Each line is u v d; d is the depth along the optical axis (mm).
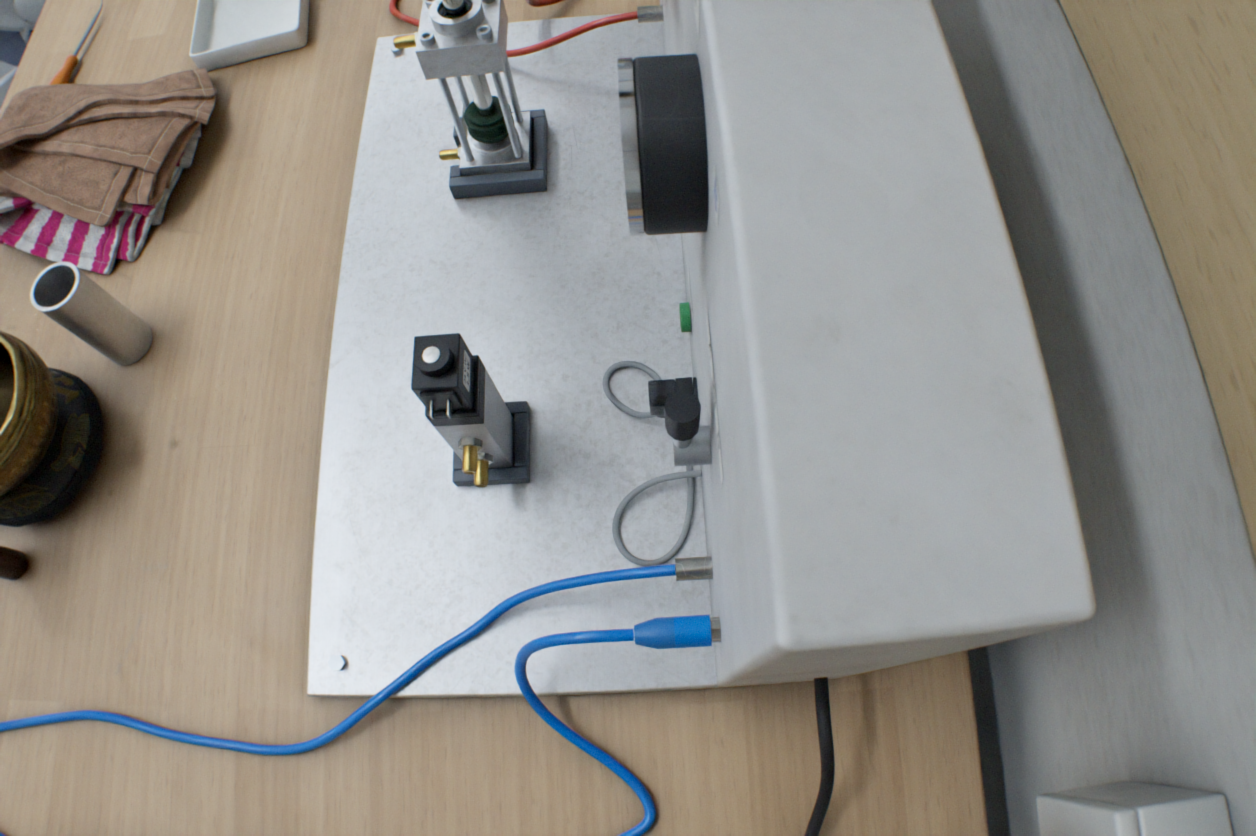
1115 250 317
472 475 467
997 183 431
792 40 219
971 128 206
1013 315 185
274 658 451
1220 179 221
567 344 507
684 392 316
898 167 201
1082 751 357
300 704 441
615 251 531
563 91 585
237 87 624
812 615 161
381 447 486
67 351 536
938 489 170
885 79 213
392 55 610
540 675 433
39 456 446
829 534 167
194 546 479
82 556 478
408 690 432
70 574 473
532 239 537
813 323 186
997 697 468
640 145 256
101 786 423
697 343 410
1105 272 327
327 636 444
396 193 557
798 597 163
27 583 472
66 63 637
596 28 610
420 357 361
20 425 424
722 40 220
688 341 504
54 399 456
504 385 498
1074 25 295
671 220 276
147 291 552
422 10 443
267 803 420
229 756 430
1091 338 344
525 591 432
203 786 423
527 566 456
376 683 434
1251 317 214
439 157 551
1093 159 326
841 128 207
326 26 645
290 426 507
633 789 415
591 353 504
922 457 173
